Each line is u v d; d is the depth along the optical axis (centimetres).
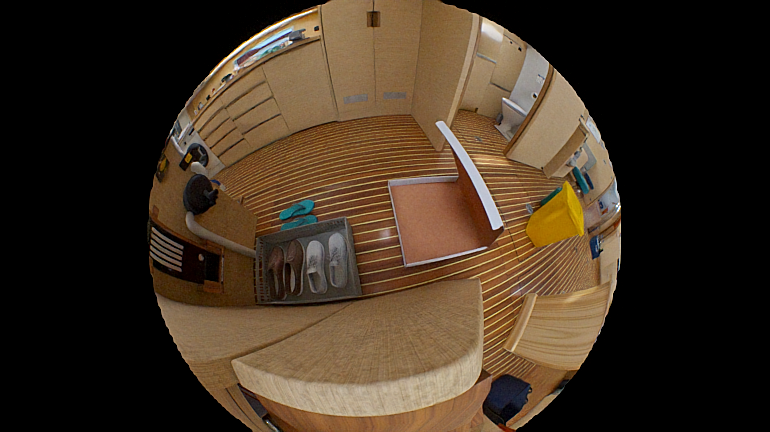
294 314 30.8
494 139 111.7
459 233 74.5
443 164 92.0
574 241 72.3
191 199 22.1
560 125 38.8
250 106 59.0
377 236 74.1
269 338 10.9
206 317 11.1
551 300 39.0
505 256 70.0
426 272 68.0
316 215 78.0
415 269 68.6
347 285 65.3
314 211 78.9
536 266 66.7
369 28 30.7
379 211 78.8
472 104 120.1
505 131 115.0
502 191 86.3
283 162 94.9
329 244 67.8
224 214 47.8
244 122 69.0
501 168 95.3
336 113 102.8
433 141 96.4
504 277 65.8
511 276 65.7
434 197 81.9
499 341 52.8
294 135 108.6
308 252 65.7
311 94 77.3
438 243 72.6
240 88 36.7
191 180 20.7
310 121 102.0
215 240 37.7
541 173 101.2
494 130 120.2
